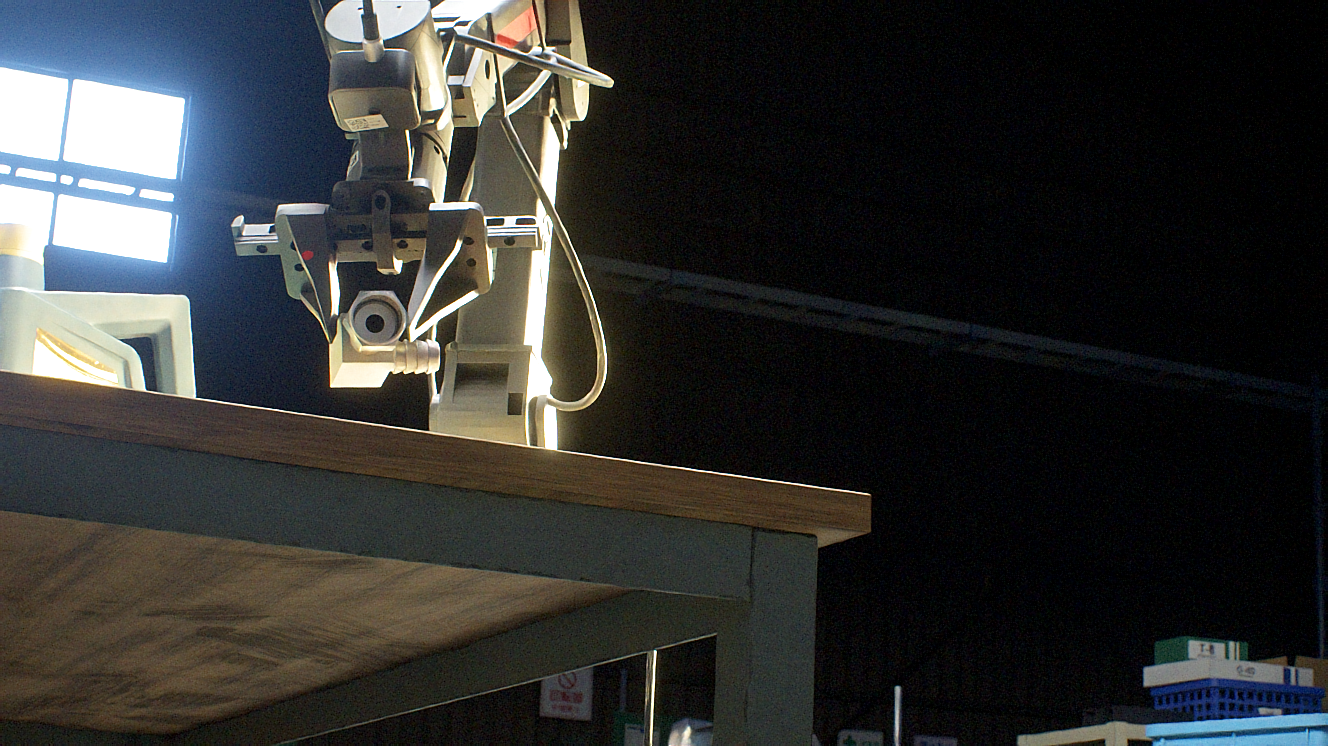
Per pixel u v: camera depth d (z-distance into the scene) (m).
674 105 13.943
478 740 12.472
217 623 1.657
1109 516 14.627
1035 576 14.304
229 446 1.065
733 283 12.066
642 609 1.406
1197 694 6.826
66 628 1.731
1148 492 14.842
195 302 12.318
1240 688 6.775
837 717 13.450
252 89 12.773
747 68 14.201
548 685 12.614
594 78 1.388
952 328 12.607
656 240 13.652
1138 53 15.247
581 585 1.410
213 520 1.073
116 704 2.286
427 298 1.192
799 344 13.931
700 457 13.470
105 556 1.390
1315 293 14.872
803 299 12.231
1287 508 15.044
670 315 13.589
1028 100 15.120
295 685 2.025
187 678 2.018
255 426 1.071
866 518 1.203
